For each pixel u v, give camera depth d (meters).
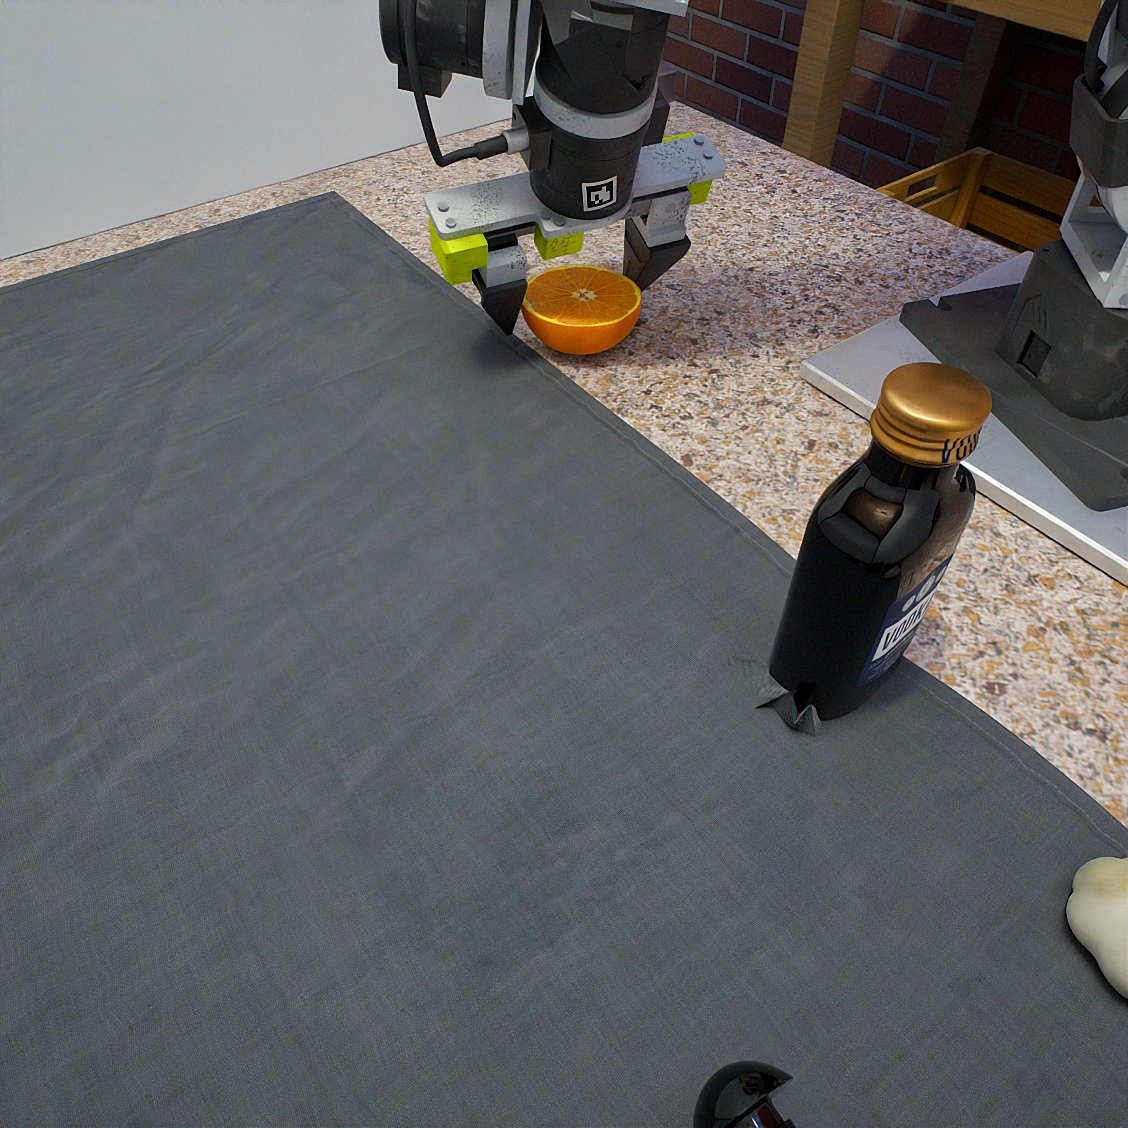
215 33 0.588
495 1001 0.268
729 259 0.585
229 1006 0.268
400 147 0.716
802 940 0.279
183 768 0.324
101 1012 0.267
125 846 0.304
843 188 0.658
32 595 0.384
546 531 0.408
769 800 0.311
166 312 0.545
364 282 0.568
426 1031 0.259
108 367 0.505
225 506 0.422
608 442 0.453
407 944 0.279
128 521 0.416
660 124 0.411
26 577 0.392
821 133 1.330
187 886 0.293
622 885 0.292
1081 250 0.417
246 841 0.304
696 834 0.304
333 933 0.281
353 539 0.406
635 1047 0.259
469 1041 0.258
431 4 0.344
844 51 1.252
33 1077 0.255
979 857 0.297
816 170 0.680
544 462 0.442
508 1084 0.250
